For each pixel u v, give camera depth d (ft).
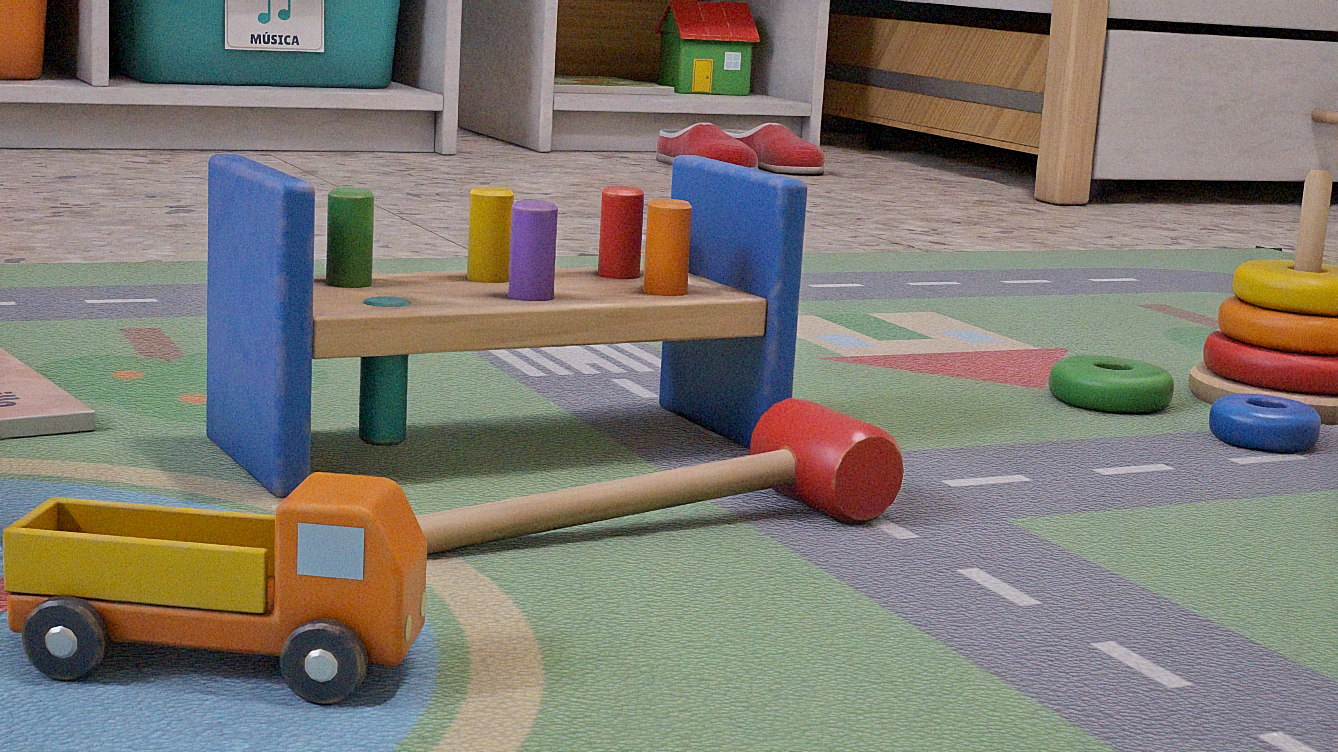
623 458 2.849
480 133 7.900
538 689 1.932
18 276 4.018
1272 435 3.112
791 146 7.077
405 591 1.868
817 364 3.619
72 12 6.749
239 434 2.646
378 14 6.959
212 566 1.862
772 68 8.074
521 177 6.467
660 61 8.071
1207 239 5.959
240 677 1.913
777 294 2.851
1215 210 6.793
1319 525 2.715
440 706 1.872
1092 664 2.100
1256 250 5.668
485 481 2.679
